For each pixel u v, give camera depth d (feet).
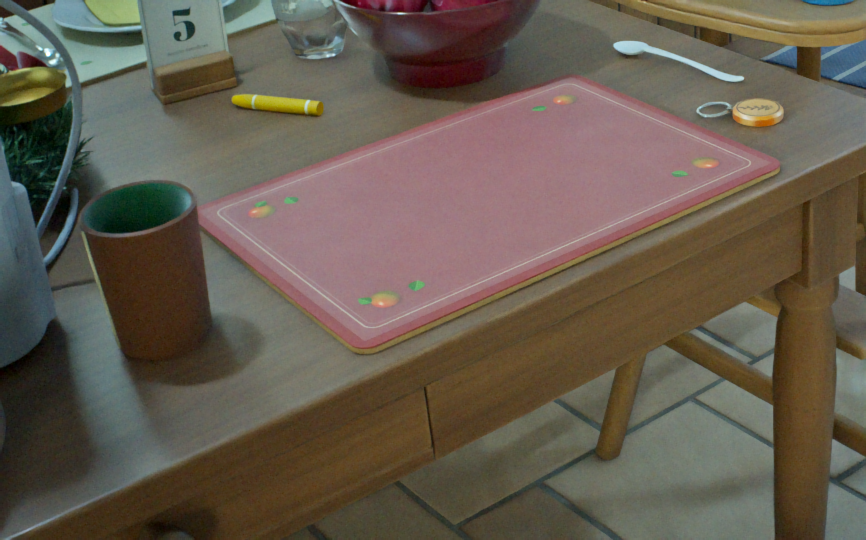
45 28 2.726
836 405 6.741
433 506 6.147
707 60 4.113
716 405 6.775
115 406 2.641
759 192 3.378
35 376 2.733
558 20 4.442
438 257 3.101
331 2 3.896
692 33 9.508
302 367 2.759
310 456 2.847
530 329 2.992
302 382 2.712
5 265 2.688
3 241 2.676
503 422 3.220
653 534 5.954
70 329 2.892
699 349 5.901
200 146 3.696
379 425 2.950
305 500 2.872
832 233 3.808
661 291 3.449
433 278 3.021
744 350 7.198
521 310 2.957
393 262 3.086
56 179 3.316
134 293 2.700
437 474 6.346
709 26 4.419
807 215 3.729
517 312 2.951
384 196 3.367
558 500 6.180
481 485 6.272
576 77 3.983
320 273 3.050
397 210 3.302
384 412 2.948
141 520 2.463
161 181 2.838
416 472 6.361
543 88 3.918
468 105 3.876
